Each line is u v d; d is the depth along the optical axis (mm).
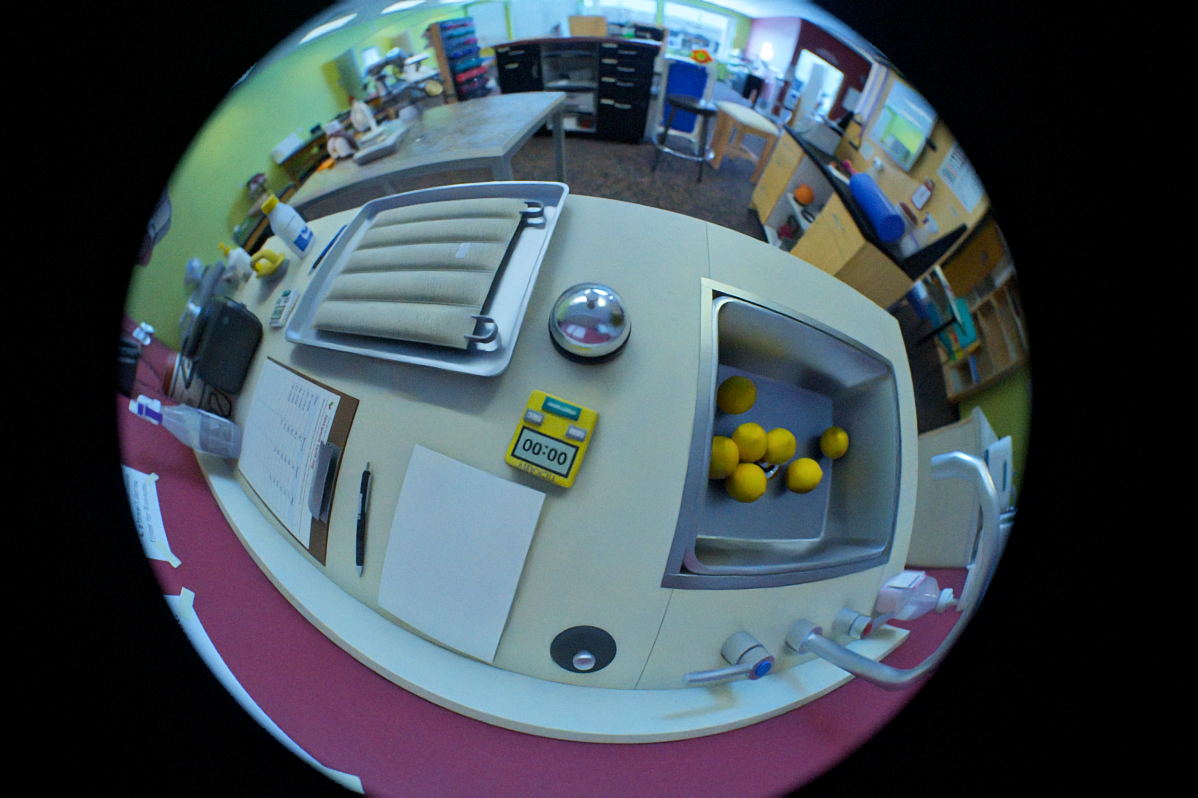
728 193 1624
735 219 1520
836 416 409
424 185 1721
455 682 143
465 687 140
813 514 371
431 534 224
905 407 253
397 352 286
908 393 260
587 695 163
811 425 421
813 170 828
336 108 2098
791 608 191
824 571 199
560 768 67
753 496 335
